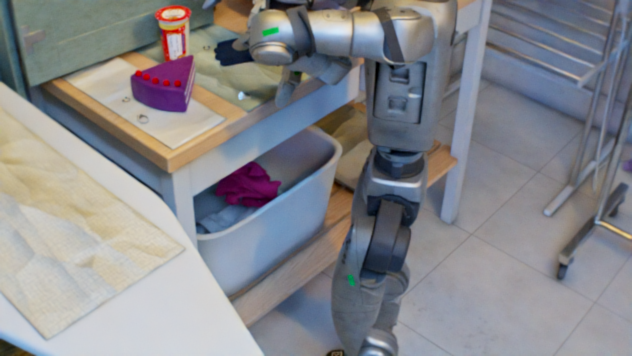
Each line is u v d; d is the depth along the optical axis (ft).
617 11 7.078
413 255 7.615
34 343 2.915
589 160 8.941
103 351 2.895
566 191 8.343
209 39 5.286
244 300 5.963
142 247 3.357
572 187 8.402
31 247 3.342
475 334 6.787
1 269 3.226
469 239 7.809
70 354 2.876
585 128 7.949
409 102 4.010
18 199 3.610
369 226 4.456
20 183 3.711
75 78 4.856
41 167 3.813
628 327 6.825
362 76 5.572
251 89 4.754
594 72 7.252
